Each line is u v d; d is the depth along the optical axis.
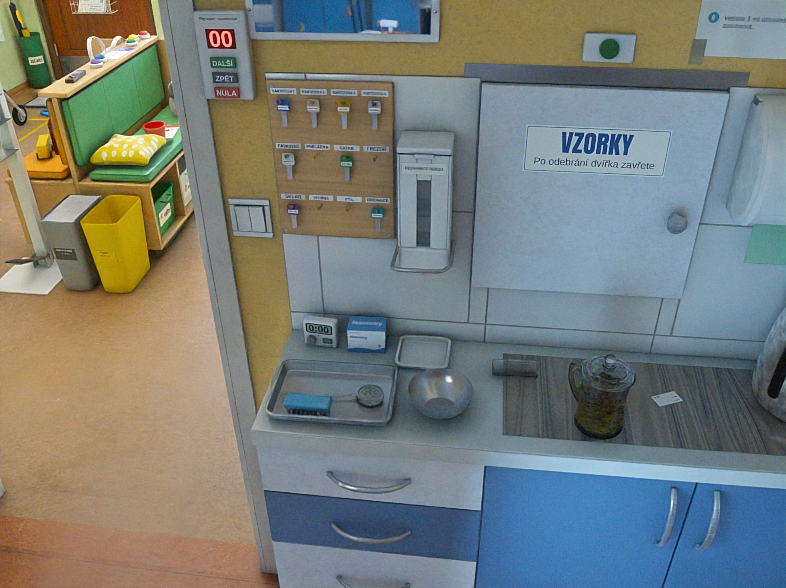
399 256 1.300
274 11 1.170
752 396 1.326
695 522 1.275
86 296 3.217
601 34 1.124
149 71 3.824
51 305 3.160
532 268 1.359
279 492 1.376
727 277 1.330
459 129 1.244
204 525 2.155
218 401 2.621
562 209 1.285
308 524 1.416
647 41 1.132
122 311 3.114
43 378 2.740
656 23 1.115
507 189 1.278
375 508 1.363
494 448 1.230
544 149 1.228
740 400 1.317
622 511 1.283
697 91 1.147
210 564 2.039
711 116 1.160
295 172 1.316
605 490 1.259
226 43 1.193
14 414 2.571
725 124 1.178
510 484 1.281
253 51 1.224
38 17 5.723
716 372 1.385
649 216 1.270
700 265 1.324
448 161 1.185
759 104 1.119
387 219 1.344
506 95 1.187
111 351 2.877
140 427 2.511
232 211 1.391
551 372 1.394
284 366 1.397
